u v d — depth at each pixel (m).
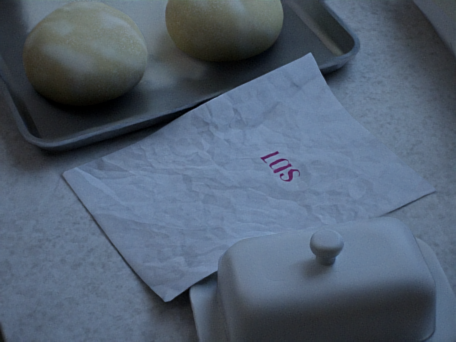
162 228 0.850
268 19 1.000
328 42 1.036
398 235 0.750
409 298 0.720
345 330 0.724
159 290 0.788
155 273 0.807
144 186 0.889
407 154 0.910
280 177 0.892
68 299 0.797
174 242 0.836
